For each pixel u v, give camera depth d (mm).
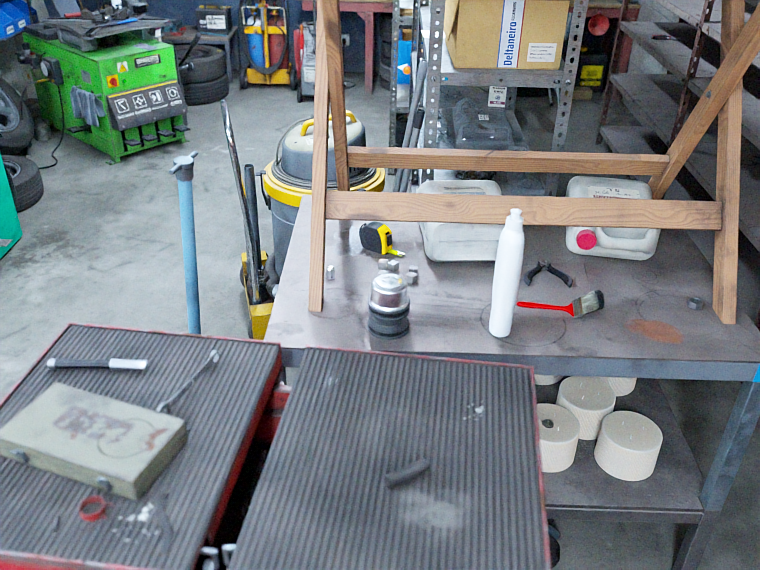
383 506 1026
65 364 1256
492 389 1245
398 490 1048
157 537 971
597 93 5467
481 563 949
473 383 1257
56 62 4109
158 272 3134
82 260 3210
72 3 4339
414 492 1049
